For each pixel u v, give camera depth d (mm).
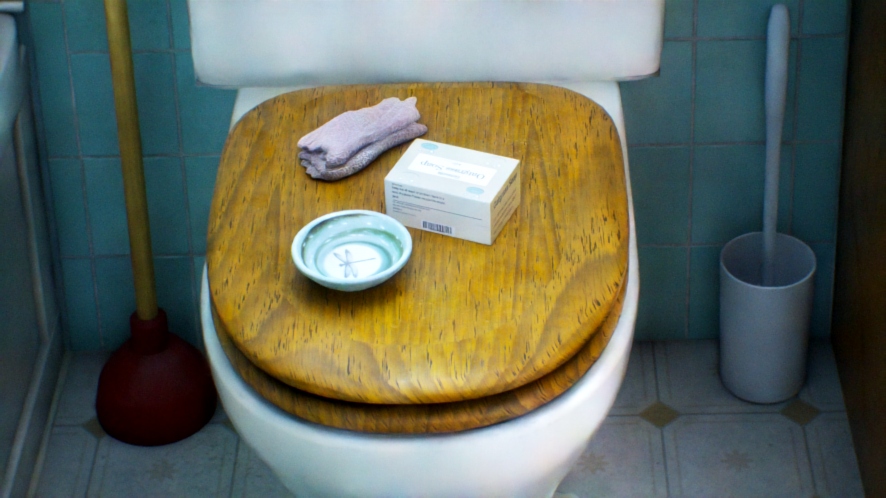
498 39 2059
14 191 2271
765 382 2348
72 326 2461
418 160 1805
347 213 1770
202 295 1815
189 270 2425
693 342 2461
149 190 2379
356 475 1669
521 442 1664
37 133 2357
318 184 1852
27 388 2318
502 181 1776
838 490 2246
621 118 2029
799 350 2344
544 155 1879
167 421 2327
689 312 2444
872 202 2163
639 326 2453
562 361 1663
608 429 2338
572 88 2073
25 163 2287
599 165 1865
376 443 1650
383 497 1693
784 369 2343
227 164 1884
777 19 2194
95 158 2363
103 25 2289
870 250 2179
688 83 2313
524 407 1656
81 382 2432
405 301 1711
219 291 1736
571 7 2043
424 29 2055
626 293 1778
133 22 2287
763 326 2313
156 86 2321
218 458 2317
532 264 1747
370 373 1640
